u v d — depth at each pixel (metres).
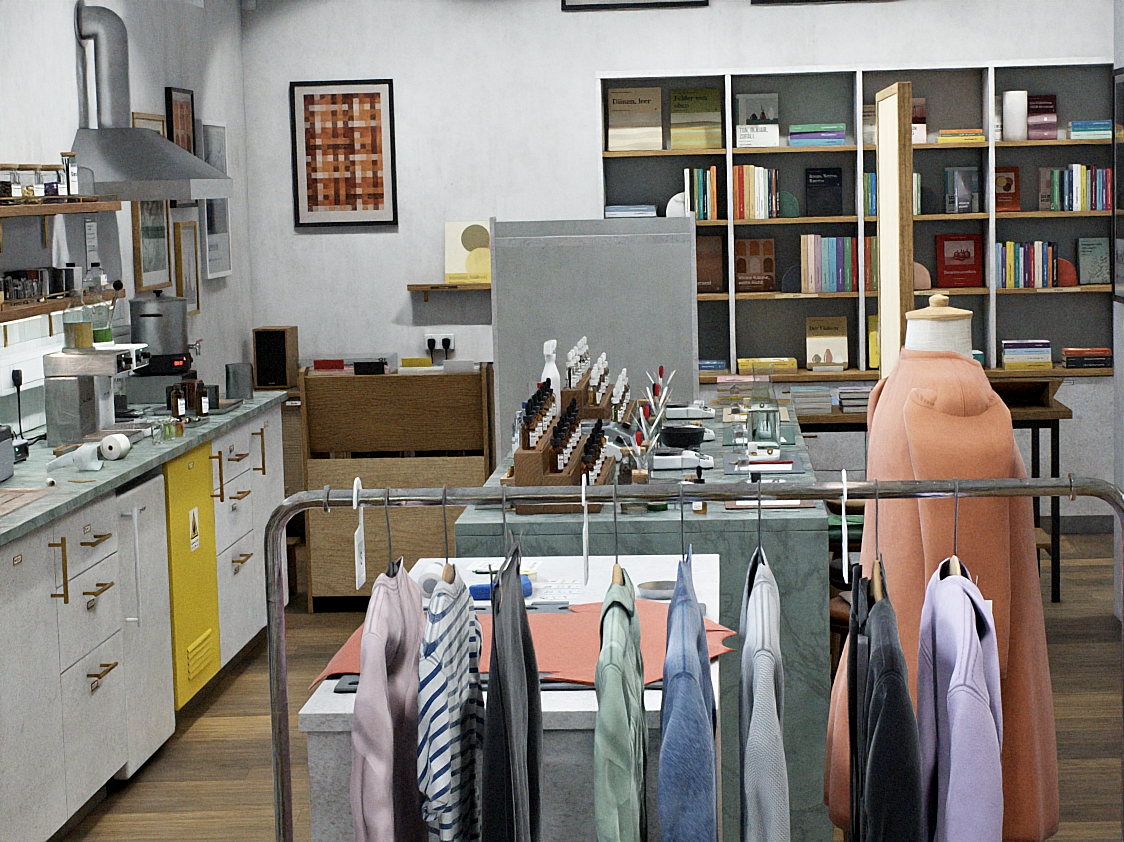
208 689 7.702
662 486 3.076
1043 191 10.737
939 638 2.973
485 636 3.938
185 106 9.723
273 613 3.126
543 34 10.904
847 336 10.945
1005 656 3.488
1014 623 3.550
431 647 2.920
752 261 10.872
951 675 2.955
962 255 10.782
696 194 10.666
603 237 8.848
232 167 10.740
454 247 11.013
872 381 10.533
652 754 3.430
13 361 7.136
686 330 8.873
